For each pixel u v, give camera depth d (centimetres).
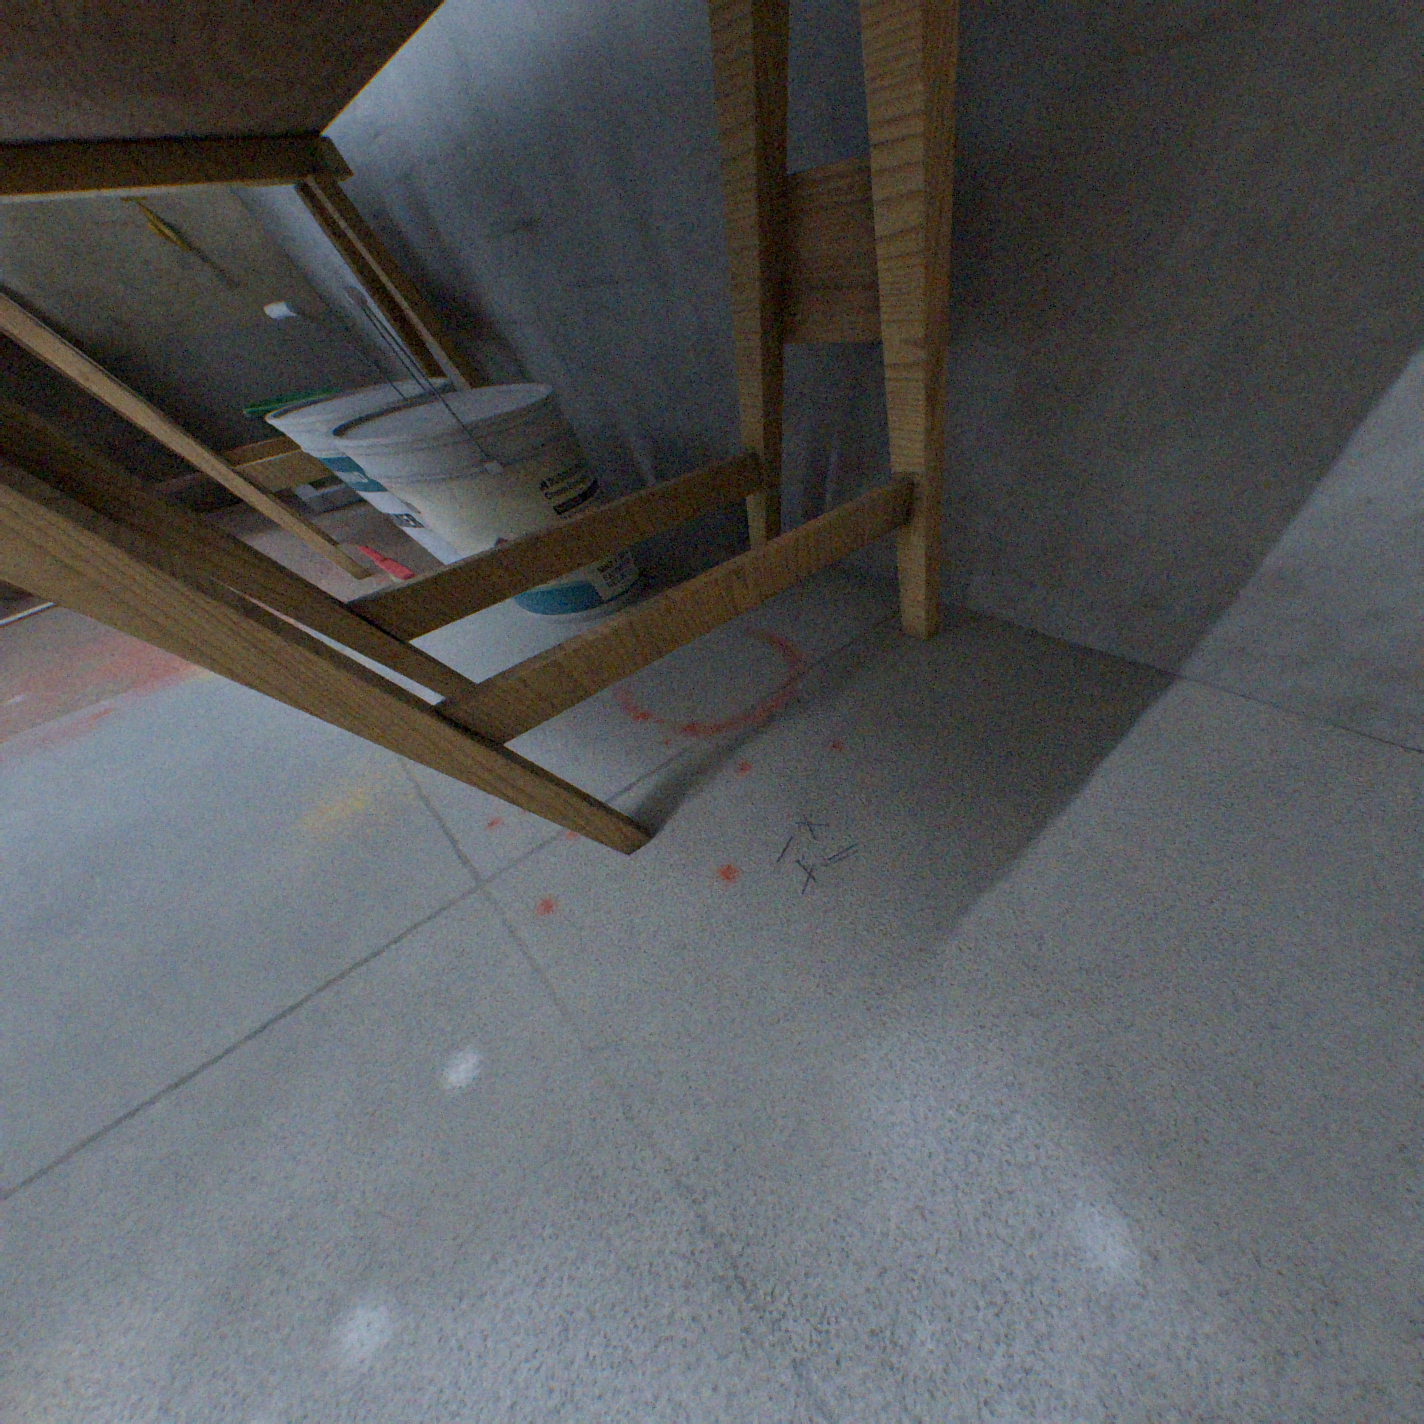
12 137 56.3
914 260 31.4
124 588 16.9
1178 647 52.8
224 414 143.7
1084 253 33.3
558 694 33.2
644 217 52.7
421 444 48.3
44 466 23.2
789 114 37.6
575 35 42.8
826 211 34.6
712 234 49.3
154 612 17.7
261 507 86.9
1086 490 45.8
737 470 56.4
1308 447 33.8
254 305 134.1
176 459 143.5
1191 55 25.0
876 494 43.4
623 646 34.2
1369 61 22.3
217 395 140.5
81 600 16.4
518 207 63.4
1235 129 25.9
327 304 142.2
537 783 34.3
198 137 65.0
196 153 66.2
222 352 135.9
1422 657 39.3
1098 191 30.7
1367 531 35.3
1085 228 32.3
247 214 123.9
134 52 43.6
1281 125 25.0
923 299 32.9
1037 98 29.3
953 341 42.9
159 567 17.3
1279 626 44.4
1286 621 43.7
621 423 89.8
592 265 63.2
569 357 83.5
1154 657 55.8
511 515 58.3
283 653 20.8
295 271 134.8
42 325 71.0
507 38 46.8
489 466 51.5
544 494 58.5
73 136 58.7
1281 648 45.9
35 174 60.3
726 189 35.4
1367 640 40.8
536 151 54.8
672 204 49.5
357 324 139.4
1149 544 46.0
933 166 27.9
